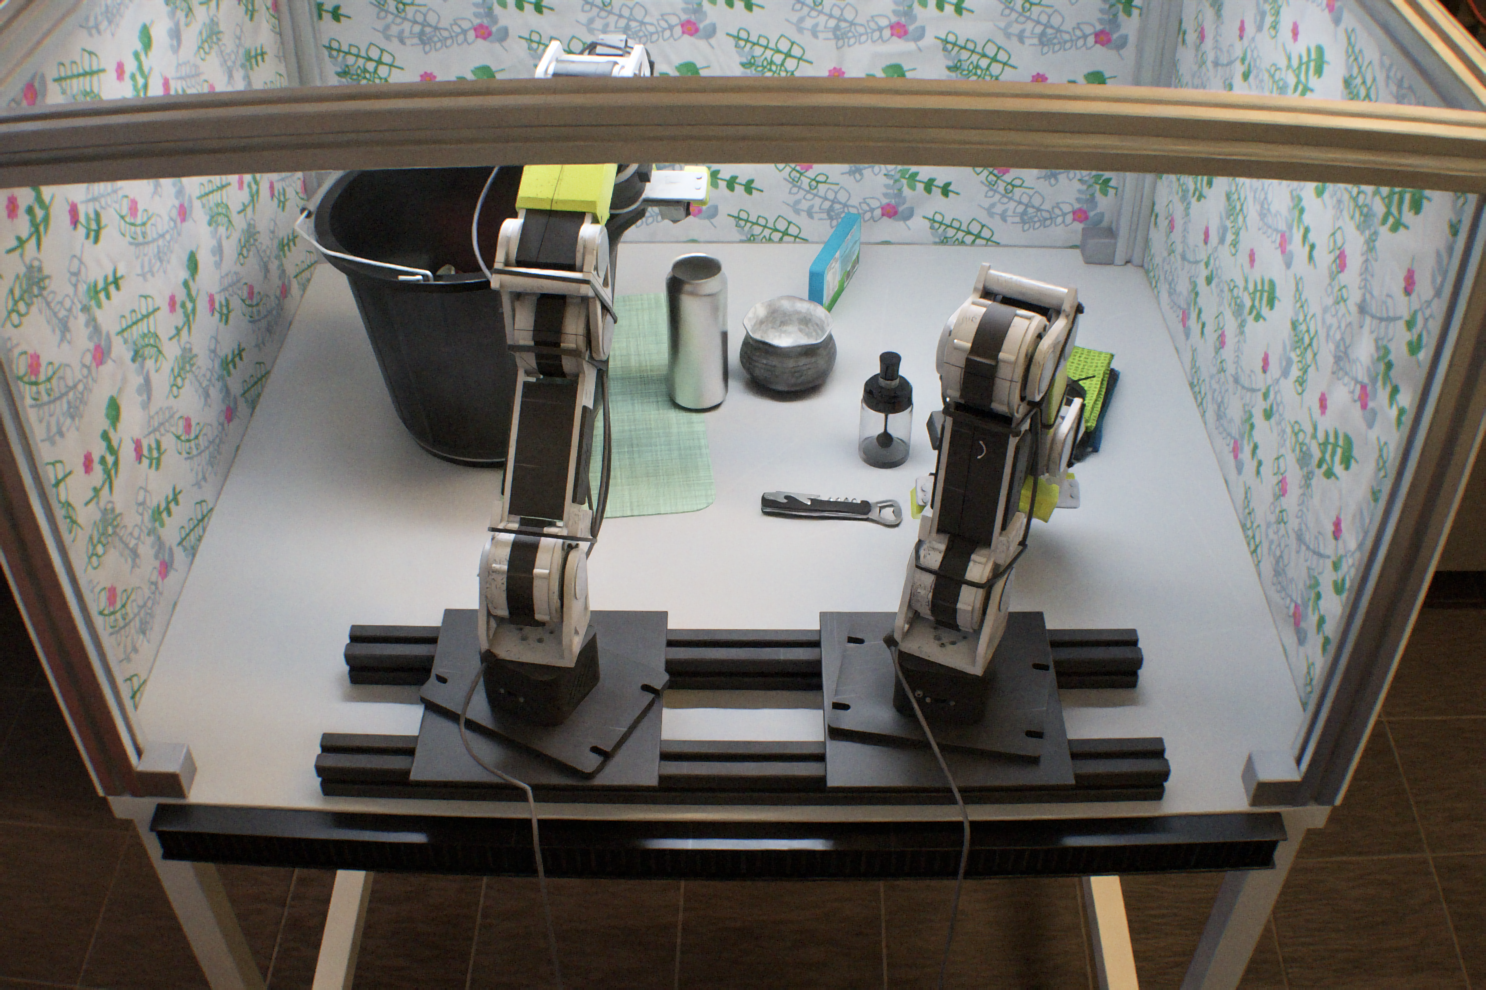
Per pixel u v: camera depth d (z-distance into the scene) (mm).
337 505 1570
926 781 1228
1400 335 1121
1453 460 1006
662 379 1734
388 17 1765
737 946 2172
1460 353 947
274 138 872
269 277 1742
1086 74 1803
